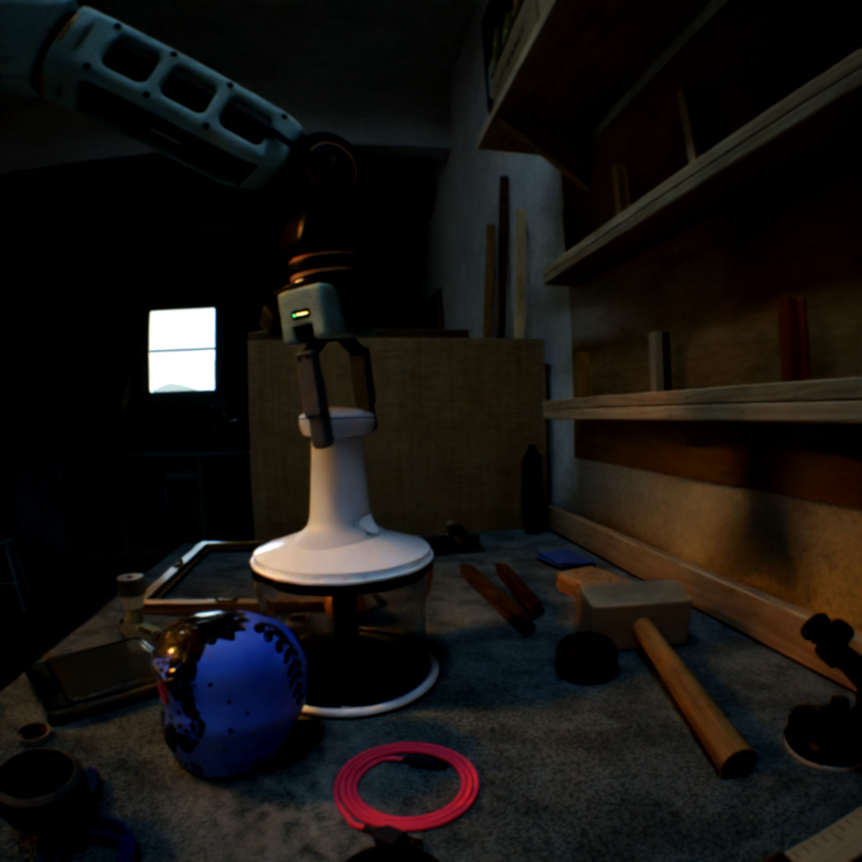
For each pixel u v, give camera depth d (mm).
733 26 464
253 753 315
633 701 406
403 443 1122
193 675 297
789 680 396
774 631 462
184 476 4021
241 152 373
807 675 397
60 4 260
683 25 565
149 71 327
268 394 1076
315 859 243
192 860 231
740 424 560
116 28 298
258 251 4469
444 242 2398
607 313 877
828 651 298
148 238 3839
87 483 3853
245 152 374
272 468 1083
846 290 393
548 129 882
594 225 897
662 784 293
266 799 295
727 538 606
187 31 1590
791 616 440
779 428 496
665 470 721
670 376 657
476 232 1808
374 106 2078
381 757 343
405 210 3703
